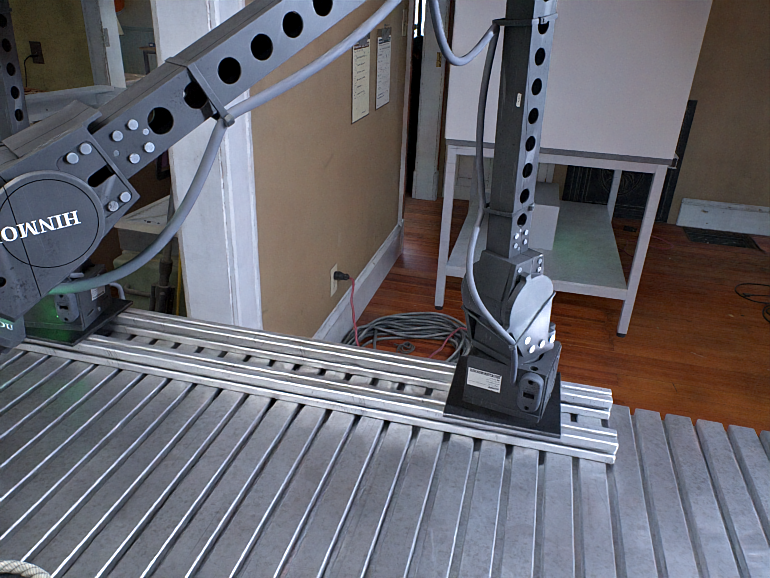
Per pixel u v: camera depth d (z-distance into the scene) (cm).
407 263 334.4
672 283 324.2
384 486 67.5
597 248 302.0
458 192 441.3
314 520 62.8
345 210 239.8
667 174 399.5
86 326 88.2
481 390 74.7
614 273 275.0
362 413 78.3
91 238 33.8
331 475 70.4
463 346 250.3
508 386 72.8
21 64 343.4
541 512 66.6
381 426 77.0
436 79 402.3
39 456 69.6
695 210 402.6
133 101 35.7
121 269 38.9
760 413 223.3
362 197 260.7
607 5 217.0
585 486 68.7
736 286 322.2
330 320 237.3
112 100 37.1
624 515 65.1
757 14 351.7
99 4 317.1
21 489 66.3
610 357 254.3
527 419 73.3
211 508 63.7
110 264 260.8
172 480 67.1
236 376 81.0
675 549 61.3
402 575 57.3
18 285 32.3
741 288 321.9
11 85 74.8
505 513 66.3
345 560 58.6
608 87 227.9
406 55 298.9
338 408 78.9
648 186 405.8
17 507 62.8
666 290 316.0
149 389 81.9
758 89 367.0
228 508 63.8
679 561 60.0
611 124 233.0
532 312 67.4
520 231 64.9
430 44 394.2
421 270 326.6
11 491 64.9
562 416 80.1
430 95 407.5
